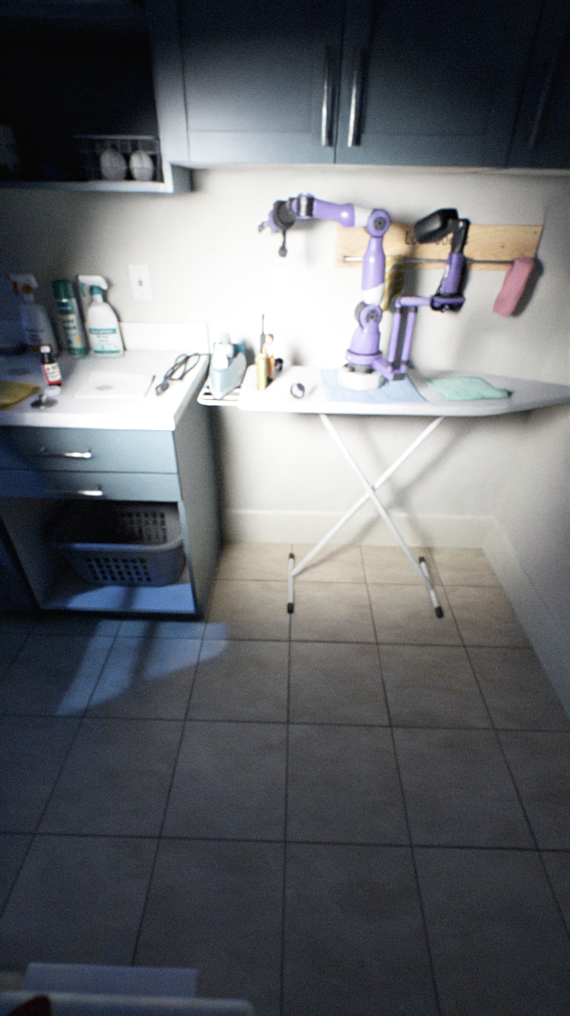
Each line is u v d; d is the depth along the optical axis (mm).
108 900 1112
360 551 2209
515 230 1474
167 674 1633
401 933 1070
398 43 1018
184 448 1432
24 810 1269
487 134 1099
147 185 1212
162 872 1159
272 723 1490
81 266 1578
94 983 370
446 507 2125
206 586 1874
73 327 1595
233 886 1138
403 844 1217
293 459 1997
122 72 1276
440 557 2181
